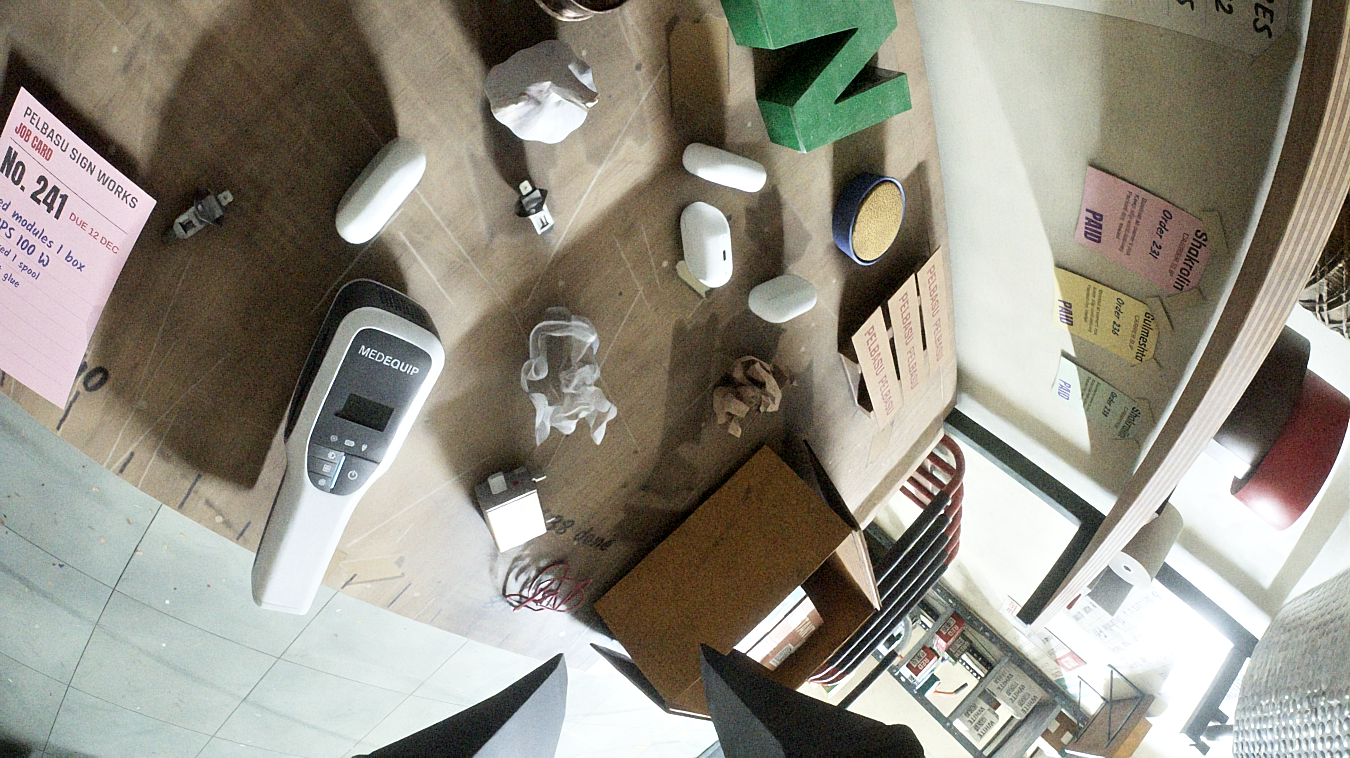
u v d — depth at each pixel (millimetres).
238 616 1121
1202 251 337
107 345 201
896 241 572
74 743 835
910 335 621
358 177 248
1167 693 869
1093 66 326
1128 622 873
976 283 681
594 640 614
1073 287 520
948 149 549
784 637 734
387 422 277
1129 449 598
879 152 487
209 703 1153
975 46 414
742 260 453
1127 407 554
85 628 813
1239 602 509
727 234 369
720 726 133
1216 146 269
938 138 549
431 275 311
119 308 199
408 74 247
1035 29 348
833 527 540
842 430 704
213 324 240
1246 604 494
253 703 1260
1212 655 627
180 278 218
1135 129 330
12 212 135
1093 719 1289
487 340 355
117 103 158
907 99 415
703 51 337
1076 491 789
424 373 278
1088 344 558
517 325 363
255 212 231
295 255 255
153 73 164
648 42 314
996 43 392
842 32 358
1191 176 307
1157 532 433
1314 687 175
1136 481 402
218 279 233
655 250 398
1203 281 354
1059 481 776
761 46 328
